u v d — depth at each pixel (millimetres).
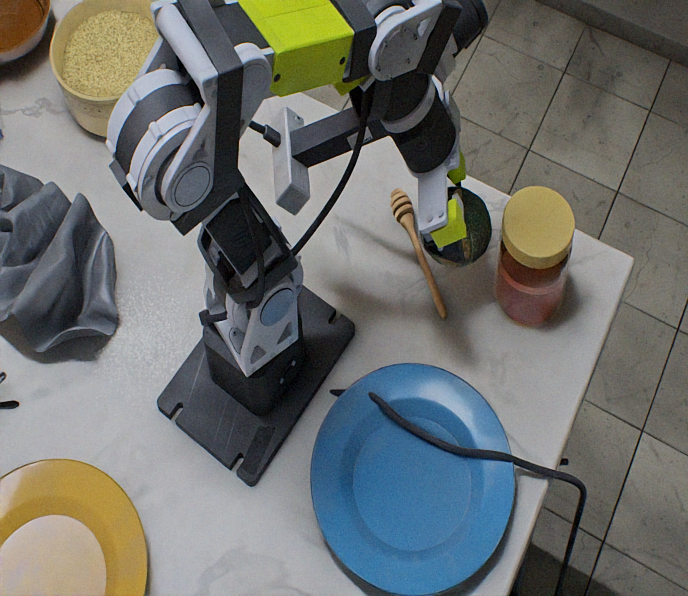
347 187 1264
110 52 1320
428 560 1044
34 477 1092
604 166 2345
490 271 1206
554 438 1113
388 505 1080
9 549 1072
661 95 2428
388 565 1042
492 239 1225
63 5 1409
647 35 2461
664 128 2386
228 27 852
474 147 2378
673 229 2266
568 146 2372
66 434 1132
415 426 1111
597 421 2074
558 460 1106
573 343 1162
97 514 1076
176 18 835
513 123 2405
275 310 1036
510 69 2475
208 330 1104
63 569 1061
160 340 1179
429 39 943
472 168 2352
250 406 1118
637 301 2190
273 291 1019
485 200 1250
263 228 969
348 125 1035
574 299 1187
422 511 1076
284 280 1026
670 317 2171
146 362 1168
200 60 815
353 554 1046
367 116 1000
